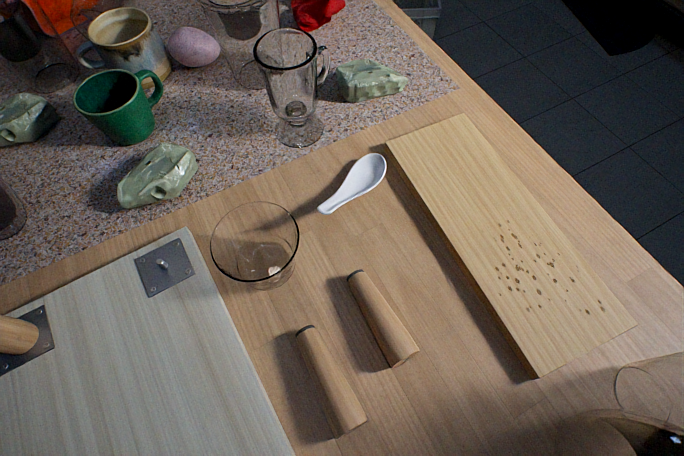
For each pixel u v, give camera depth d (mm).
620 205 1476
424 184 486
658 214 1454
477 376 394
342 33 660
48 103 549
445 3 2109
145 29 543
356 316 427
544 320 402
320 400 368
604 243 463
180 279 430
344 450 365
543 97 1756
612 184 1522
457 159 504
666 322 417
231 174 522
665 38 1935
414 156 508
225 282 449
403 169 499
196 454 351
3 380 384
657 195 1494
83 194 510
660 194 1496
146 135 543
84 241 477
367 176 514
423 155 509
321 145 543
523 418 375
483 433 370
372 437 370
